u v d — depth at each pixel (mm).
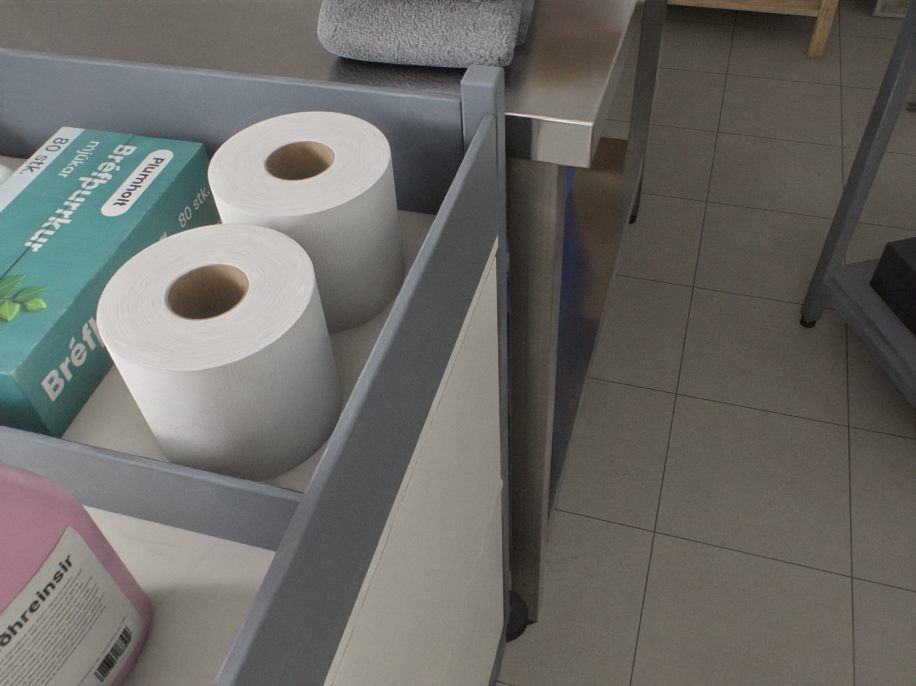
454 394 555
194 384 396
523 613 1087
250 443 436
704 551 1312
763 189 1943
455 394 558
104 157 581
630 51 2424
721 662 1191
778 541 1318
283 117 540
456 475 609
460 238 490
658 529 1343
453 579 668
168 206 559
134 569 428
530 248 697
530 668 1198
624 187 1646
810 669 1179
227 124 608
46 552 315
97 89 618
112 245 514
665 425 1485
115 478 418
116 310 420
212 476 393
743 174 1987
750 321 1652
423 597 569
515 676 1192
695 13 2569
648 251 1811
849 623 1222
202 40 702
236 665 289
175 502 419
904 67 1219
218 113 603
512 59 654
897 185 1930
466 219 496
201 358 394
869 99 2188
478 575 794
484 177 524
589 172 1686
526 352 794
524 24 673
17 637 310
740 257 1784
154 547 436
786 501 1367
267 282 429
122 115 630
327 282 507
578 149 604
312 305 425
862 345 1594
